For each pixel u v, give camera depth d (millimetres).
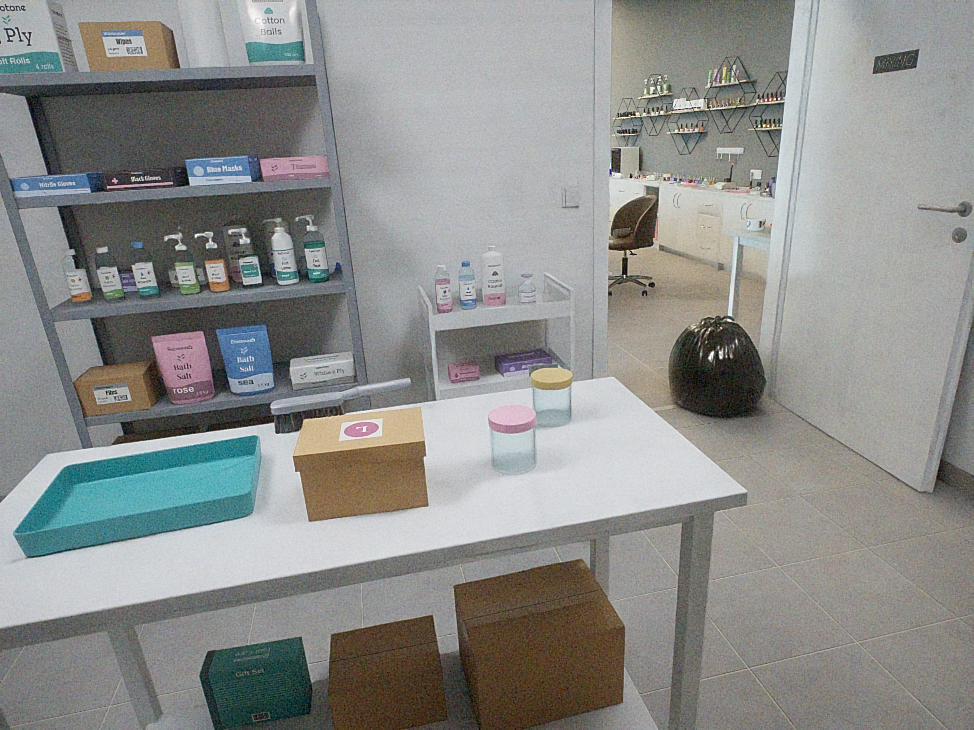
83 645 1838
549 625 1209
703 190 6133
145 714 1272
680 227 6678
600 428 1092
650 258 6850
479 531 825
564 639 1174
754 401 2916
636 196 7611
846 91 2462
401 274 2591
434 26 2309
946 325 2141
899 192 2269
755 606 1838
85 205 2255
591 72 2487
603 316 2845
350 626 1852
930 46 2079
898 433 2401
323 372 2278
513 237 2642
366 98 2340
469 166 2505
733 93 6207
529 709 1207
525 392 1264
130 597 739
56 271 2306
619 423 1107
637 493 891
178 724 1276
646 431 1072
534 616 1234
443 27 2317
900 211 2274
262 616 1912
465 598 1293
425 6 2281
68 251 2011
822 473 2507
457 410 1198
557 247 2700
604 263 2759
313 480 848
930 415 2247
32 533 811
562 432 1086
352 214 2468
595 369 2928
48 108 2134
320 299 2552
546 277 2604
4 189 1854
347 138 2372
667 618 1812
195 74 1865
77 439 2527
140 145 2230
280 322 2548
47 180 1886
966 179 2008
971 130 1972
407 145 2427
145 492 962
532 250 2680
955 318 2104
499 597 1291
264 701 1251
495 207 2583
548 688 1201
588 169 2615
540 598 1281
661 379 3537
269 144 2320
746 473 2539
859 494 2353
